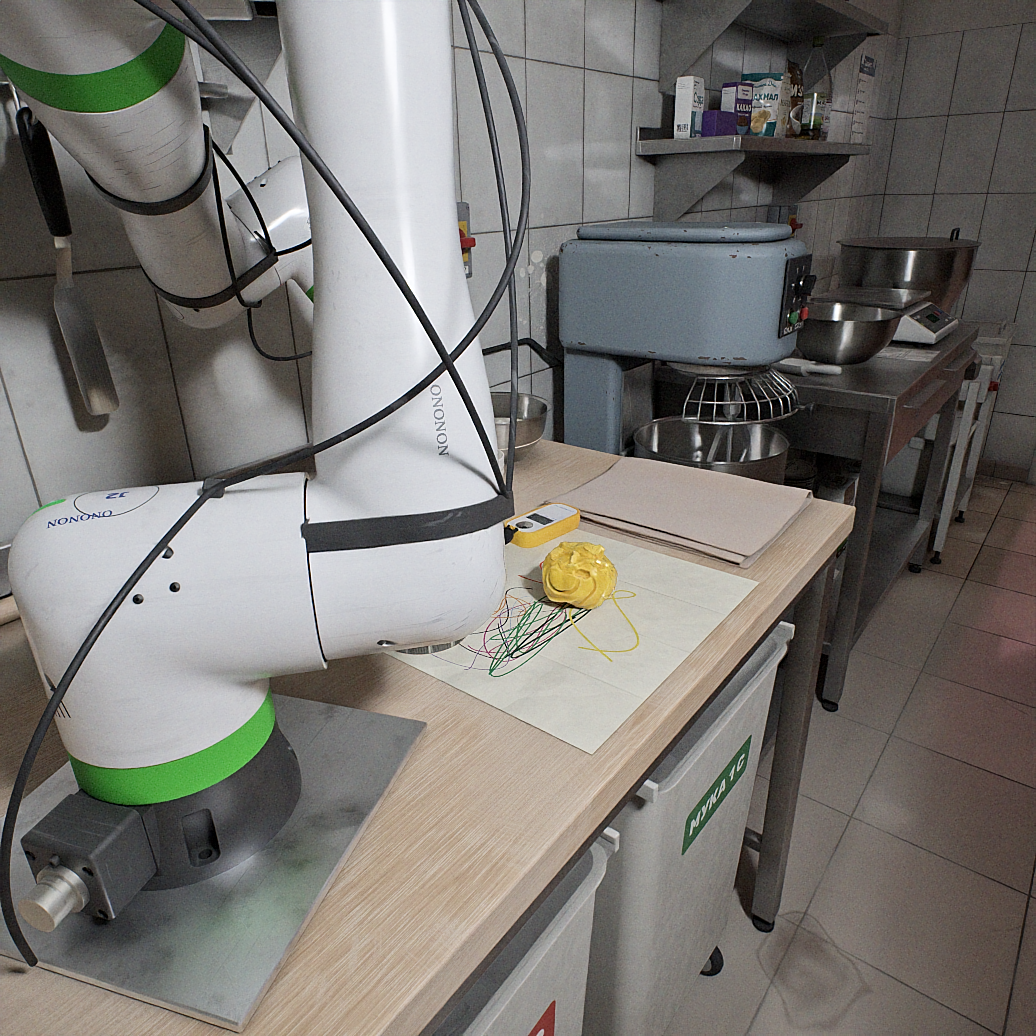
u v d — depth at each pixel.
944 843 1.569
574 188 1.624
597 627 0.797
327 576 0.460
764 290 1.309
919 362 1.880
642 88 1.739
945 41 3.034
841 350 1.820
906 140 3.225
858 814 1.646
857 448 1.745
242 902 0.491
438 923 0.483
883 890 1.470
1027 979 1.301
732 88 1.854
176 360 1.018
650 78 1.756
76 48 0.455
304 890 0.498
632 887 0.890
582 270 1.466
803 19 1.995
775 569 0.907
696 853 0.998
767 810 1.290
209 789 0.498
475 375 0.481
